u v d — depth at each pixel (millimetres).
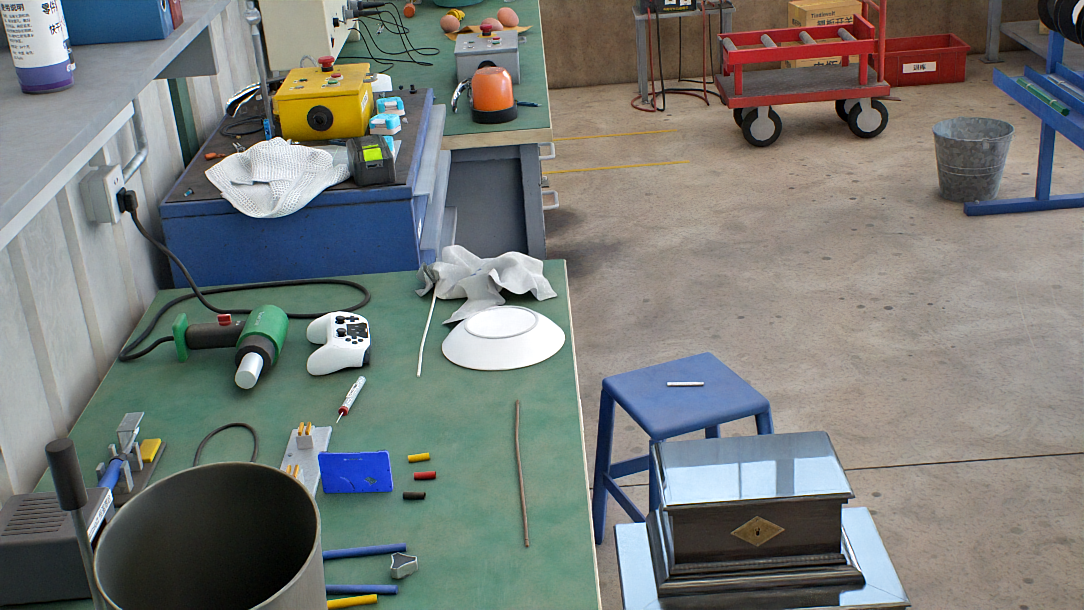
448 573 1616
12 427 1915
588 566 1608
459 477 1821
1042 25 6453
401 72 4019
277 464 1892
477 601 1560
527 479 1802
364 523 1733
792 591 2086
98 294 2313
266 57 3878
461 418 1976
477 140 3369
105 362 2284
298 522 1289
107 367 2289
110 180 2268
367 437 1944
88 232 2288
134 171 2426
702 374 2902
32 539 1586
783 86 5723
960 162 4901
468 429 1943
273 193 2532
